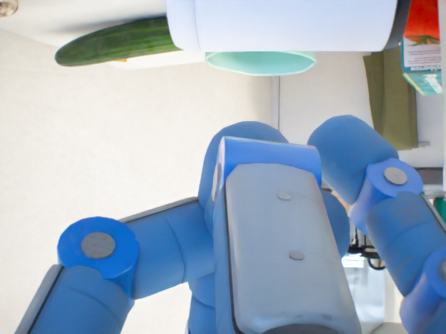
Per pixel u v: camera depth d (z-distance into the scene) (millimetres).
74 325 113
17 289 845
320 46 179
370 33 170
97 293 120
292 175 104
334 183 171
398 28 167
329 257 86
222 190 106
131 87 1105
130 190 1100
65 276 121
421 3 580
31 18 730
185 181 1275
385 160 165
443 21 437
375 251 2070
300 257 84
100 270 124
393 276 149
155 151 1175
